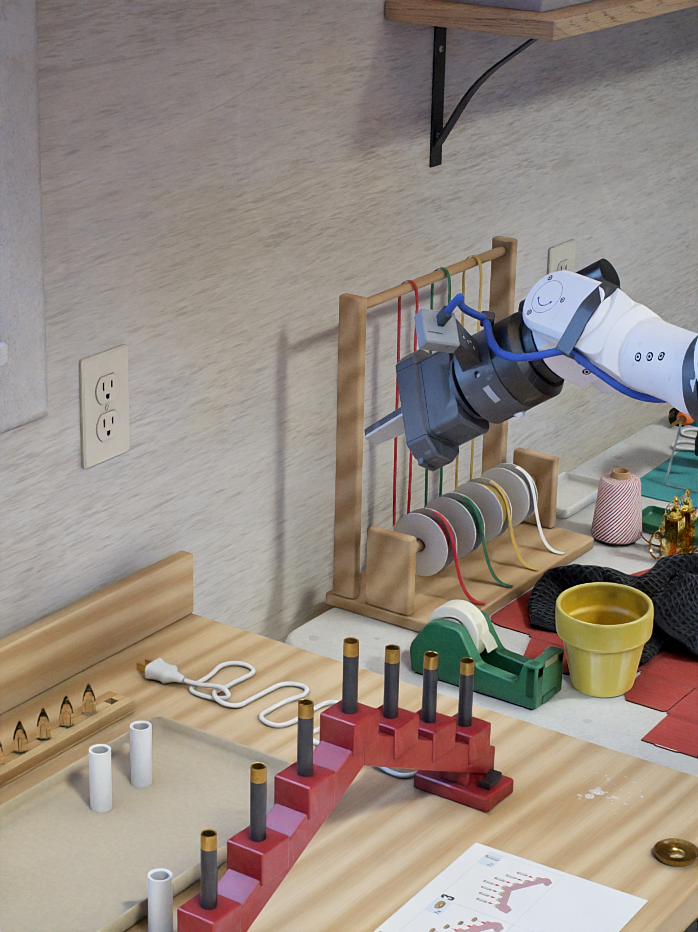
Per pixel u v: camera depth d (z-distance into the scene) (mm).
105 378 2093
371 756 1735
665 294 3162
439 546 2408
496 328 1978
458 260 2630
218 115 2162
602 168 2900
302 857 1809
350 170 2386
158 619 2221
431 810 1889
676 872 1800
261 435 2355
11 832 1829
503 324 1974
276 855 1640
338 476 2378
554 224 2820
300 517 2459
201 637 2216
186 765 1948
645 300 3108
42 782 1881
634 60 2909
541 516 2633
